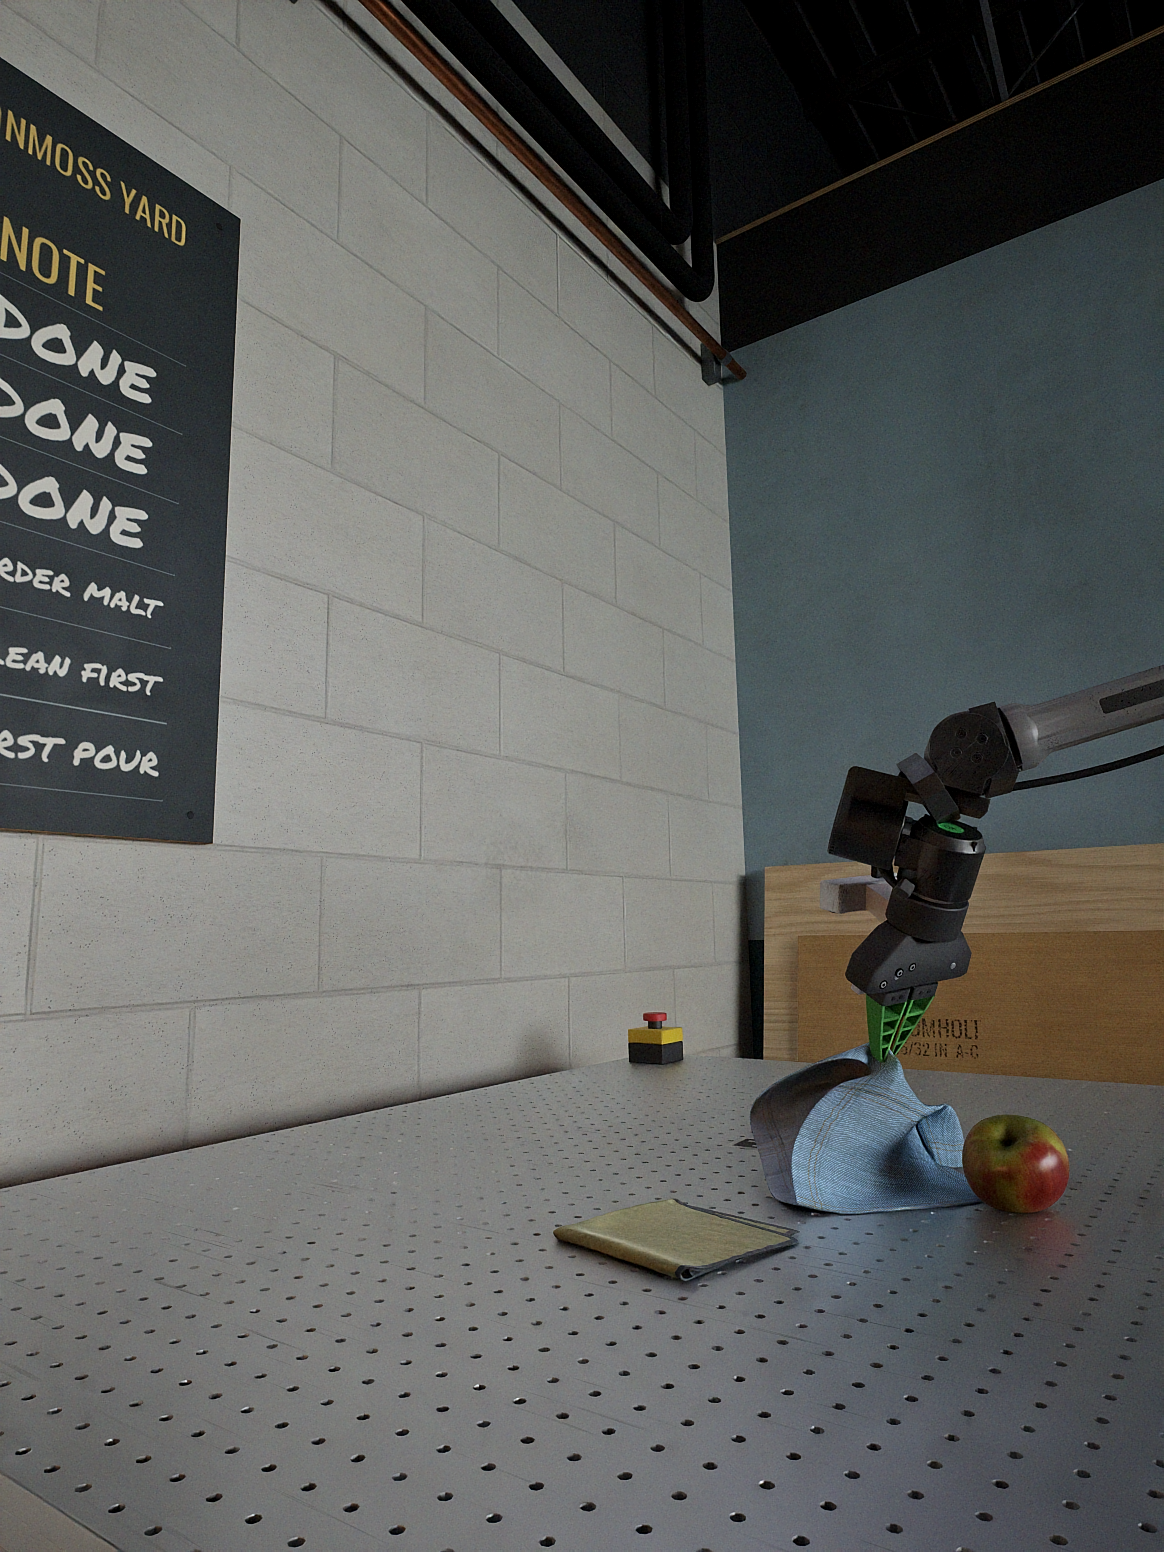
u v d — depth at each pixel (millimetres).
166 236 1308
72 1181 879
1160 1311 539
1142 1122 1051
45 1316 562
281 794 1383
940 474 2388
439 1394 458
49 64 1218
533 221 2080
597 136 2145
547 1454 403
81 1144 1105
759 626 2629
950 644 2322
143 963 1188
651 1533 349
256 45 1499
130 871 1188
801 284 2684
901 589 2410
